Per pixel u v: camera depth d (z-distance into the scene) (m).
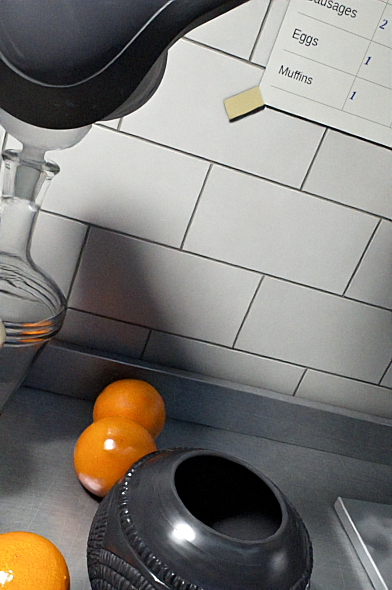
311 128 0.622
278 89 0.600
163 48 0.302
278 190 0.648
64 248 0.650
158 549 0.410
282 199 0.652
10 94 0.305
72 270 0.662
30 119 0.318
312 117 0.616
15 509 0.537
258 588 0.407
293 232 0.671
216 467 0.537
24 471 0.581
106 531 0.440
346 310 0.722
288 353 0.740
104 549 0.435
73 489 0.581
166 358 0.724
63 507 0.557
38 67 0.289
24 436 0.623
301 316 0.719
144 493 0.442
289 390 0.764
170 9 0.293
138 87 0.317
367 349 0.750
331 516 0.676
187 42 0.574
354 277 0.704
